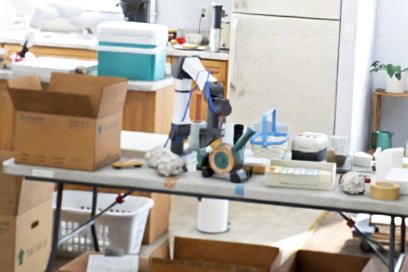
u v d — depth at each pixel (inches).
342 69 272.86
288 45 279.86
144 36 227.41
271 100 281.53
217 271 175.47
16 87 173.38
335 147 187.32
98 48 226.34
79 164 169.18
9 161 172.85
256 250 187.72
